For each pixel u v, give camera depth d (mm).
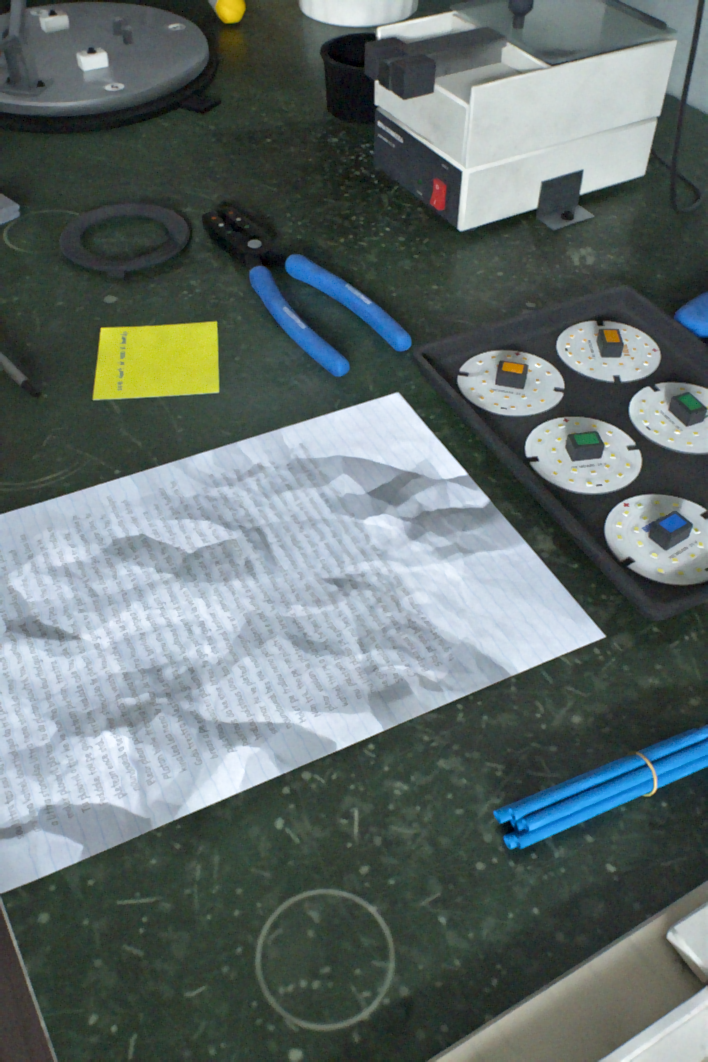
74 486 556
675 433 581
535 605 496
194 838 410
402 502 547
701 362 625
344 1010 364
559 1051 343
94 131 867
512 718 451
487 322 669
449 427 593
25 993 1089
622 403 603
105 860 403
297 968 374
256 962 376
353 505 545
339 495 550
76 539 526
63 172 814
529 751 440
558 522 531
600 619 492
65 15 958
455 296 690
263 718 449
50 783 427
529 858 405
